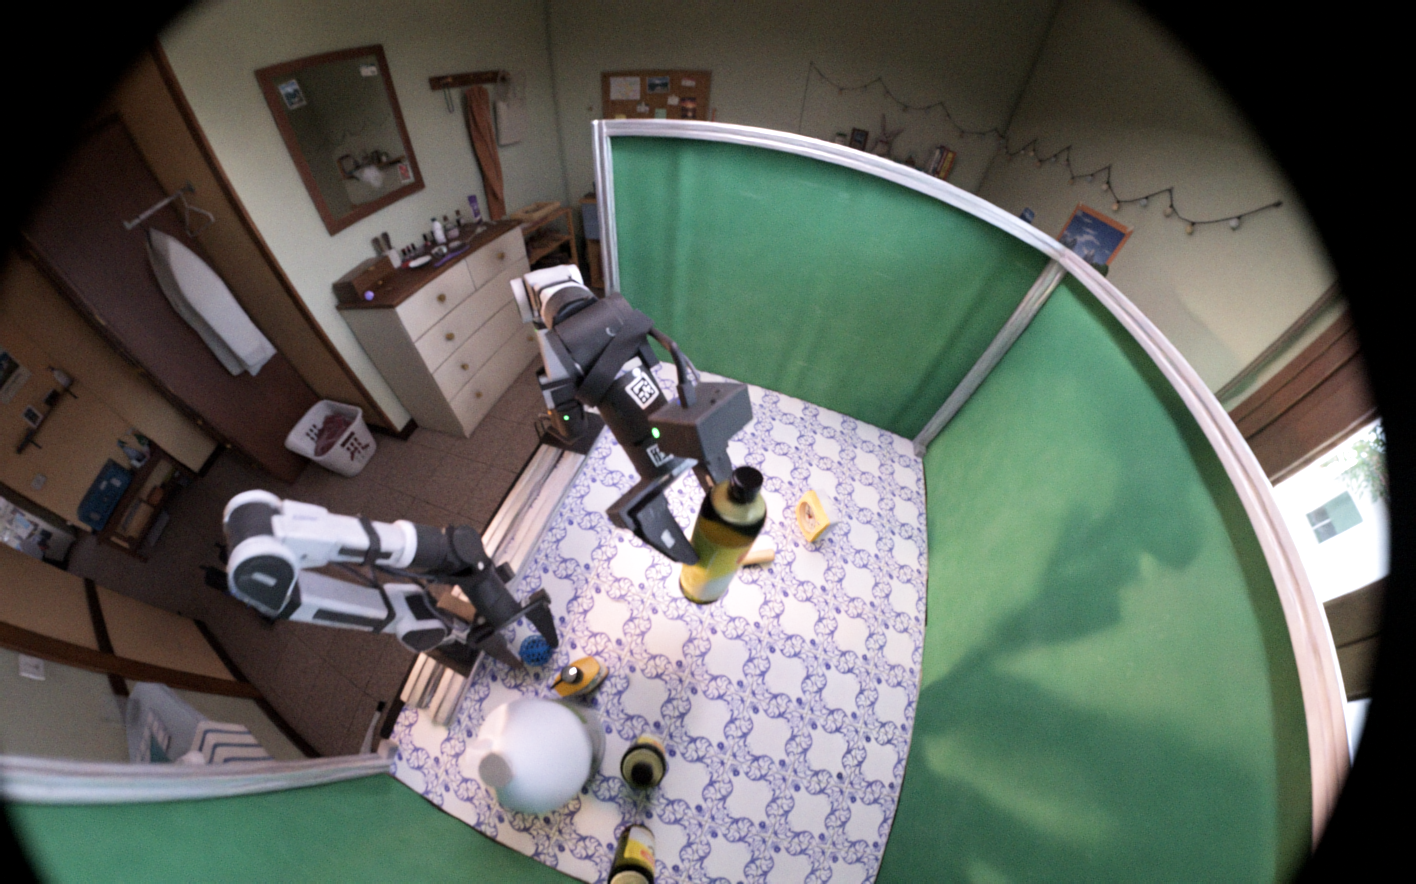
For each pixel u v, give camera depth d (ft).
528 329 6.121
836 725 1.875
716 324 2.732
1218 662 0.355
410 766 1.657
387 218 3.454
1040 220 2.525
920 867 1.194
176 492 5.218
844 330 2.346
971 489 2.037
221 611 4.014
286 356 4.305
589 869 1.482
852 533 2.471
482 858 1.306
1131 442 0.828
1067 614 1.048
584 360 0.828
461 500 5.211
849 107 3.676
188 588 4.107
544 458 2.532
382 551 1.078
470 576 1.453
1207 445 0.478
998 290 1.548
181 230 1.620
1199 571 0.487
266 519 0.710
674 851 1.550
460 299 4.271
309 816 0.872
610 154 1.651
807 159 1.410
